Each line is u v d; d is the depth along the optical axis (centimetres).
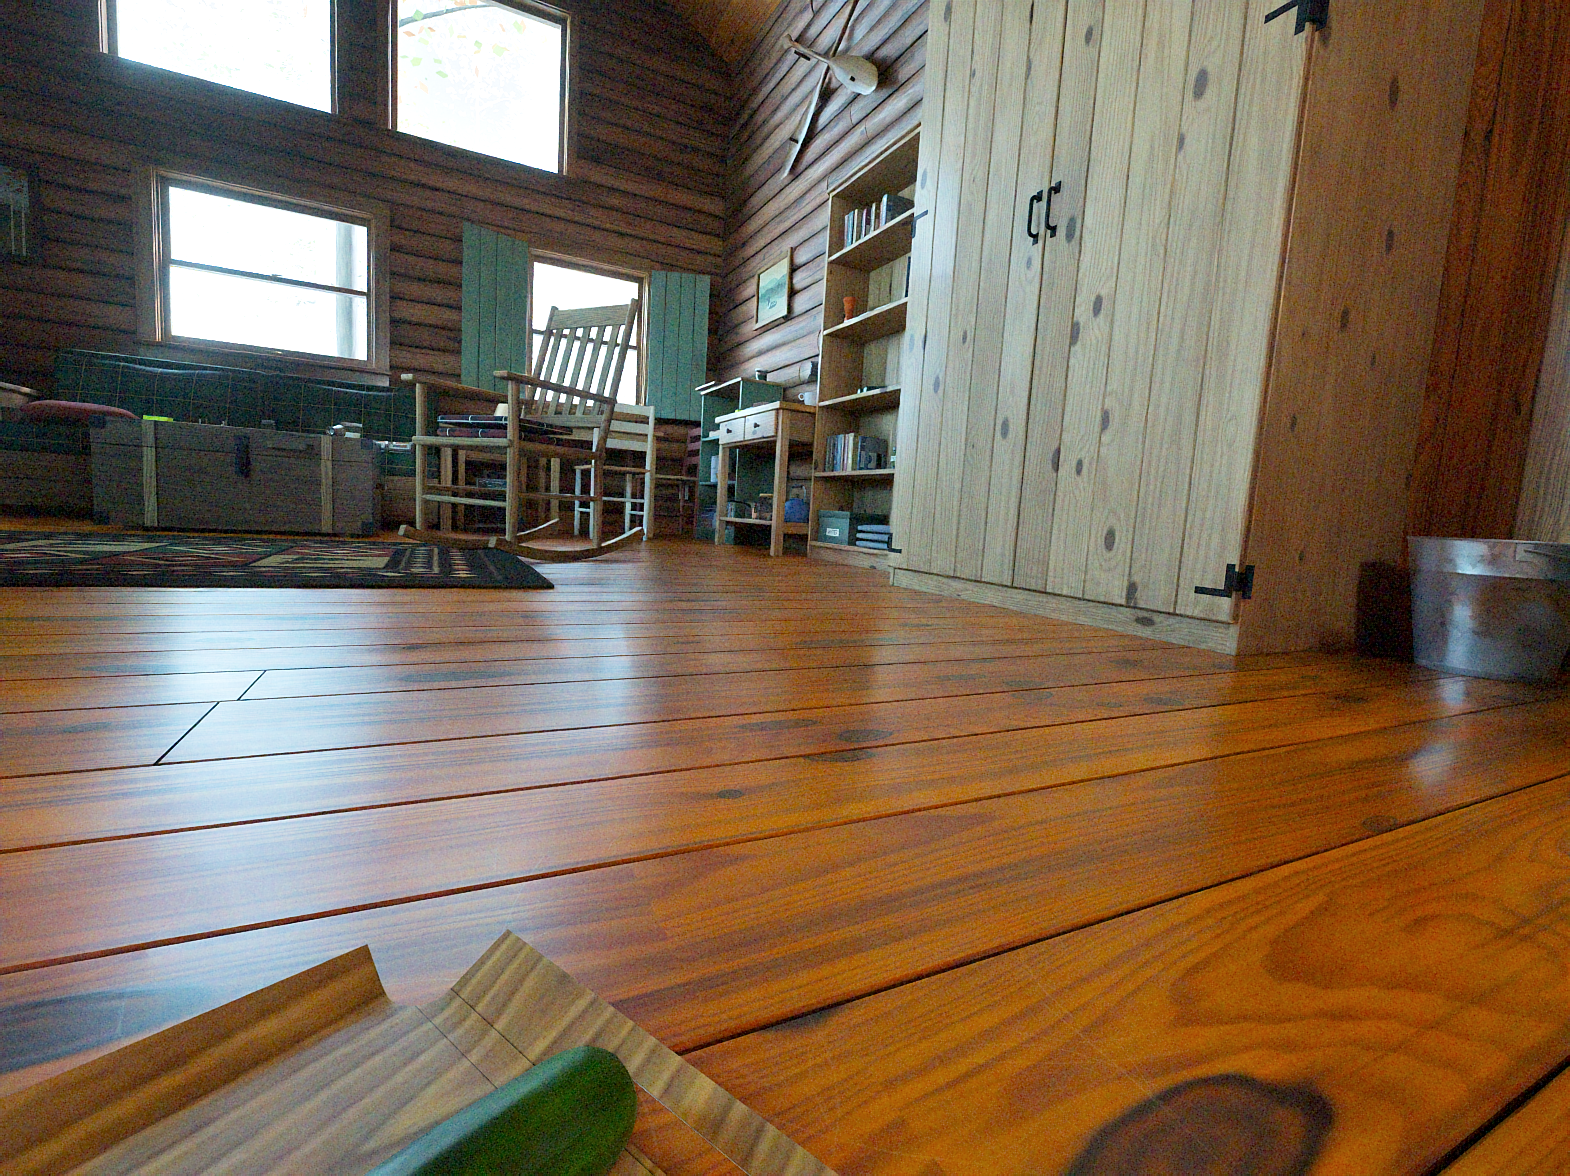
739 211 530.1
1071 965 37.2
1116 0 161.9
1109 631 162.6
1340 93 132.1
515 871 43.1
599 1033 28.0
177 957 33.6
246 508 293.9
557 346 296.4
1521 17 147.3
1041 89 181.9
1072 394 172.4
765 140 496.2
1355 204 138.8
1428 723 94.0
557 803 53.1
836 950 37.2
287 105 421.7
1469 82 152.7
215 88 407.5
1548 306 143.7
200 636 101.5
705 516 505.4
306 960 34.0
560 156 504.5
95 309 398.3
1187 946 39.5
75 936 34.7
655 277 529.2
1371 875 49.4
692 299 534.2
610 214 517.7
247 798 50.8
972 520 204.3
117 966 32.8
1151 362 153.4
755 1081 28.4
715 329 565.3
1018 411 188.4
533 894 40.8
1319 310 137.6
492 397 281.5
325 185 440.6
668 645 115.5
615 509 546.6
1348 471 149.6
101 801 49.0
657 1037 30.4
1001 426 194.0
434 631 115.3
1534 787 70.5
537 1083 22.2
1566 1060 32.9
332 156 439.2
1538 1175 26.2
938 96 219.4
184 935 35.3
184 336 420.6
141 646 93.5
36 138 379.4
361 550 245.2
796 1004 33.0
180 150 407.1
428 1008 30.7
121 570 159.2
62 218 388.3
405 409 445.9
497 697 79.9
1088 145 168.6
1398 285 149.6
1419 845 54.9
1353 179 137.4
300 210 441.6
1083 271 169.7
